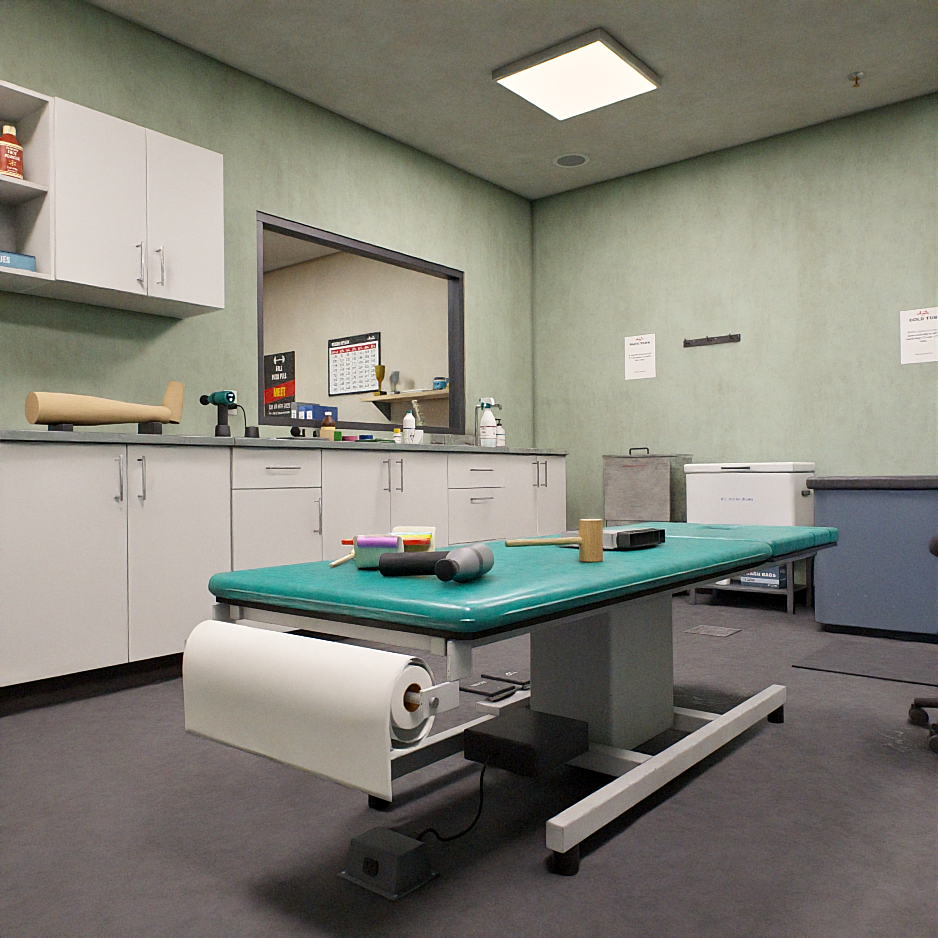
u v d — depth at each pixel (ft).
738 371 15.959
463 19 11.449
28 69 10.345
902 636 11.810
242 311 12.803
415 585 4.520
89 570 8.984
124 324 11.296
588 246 18.088
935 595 11.399
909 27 11.774
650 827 5.603
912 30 11.855
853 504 12.071
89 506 8.992
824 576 12.344
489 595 4.144
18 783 6.535
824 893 4.702
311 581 4.760
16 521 8.402
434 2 11.031
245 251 12.860
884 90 13.714
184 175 10.875
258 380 13.067
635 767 5.982
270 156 13.256
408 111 14.320
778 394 15.473
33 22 10.399
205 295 11.102
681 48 12.291
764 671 9.963
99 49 11.065
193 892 4.787
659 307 17.014
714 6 11.193
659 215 17.009
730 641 11.756
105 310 11.089
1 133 10.064
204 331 12.273
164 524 9.687
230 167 12.662
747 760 6.888
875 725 7.801
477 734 5.954
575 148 16.021
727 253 16.093
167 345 11.798
